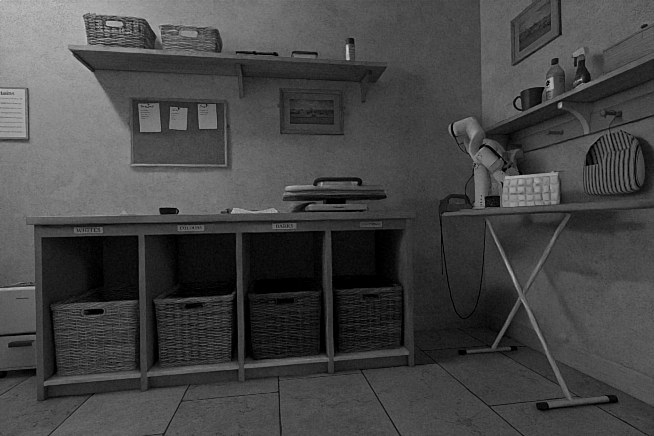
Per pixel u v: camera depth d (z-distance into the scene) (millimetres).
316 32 2458
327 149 2466
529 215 2187
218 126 2338
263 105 2398
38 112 2181
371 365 1922
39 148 2181
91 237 2094
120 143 2254
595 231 1745
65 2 2208
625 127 1589
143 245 1712
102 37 2033
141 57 2083
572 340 1893
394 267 2125
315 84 2455
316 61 2194
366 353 1904
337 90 2456
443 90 2606
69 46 1974
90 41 2029
